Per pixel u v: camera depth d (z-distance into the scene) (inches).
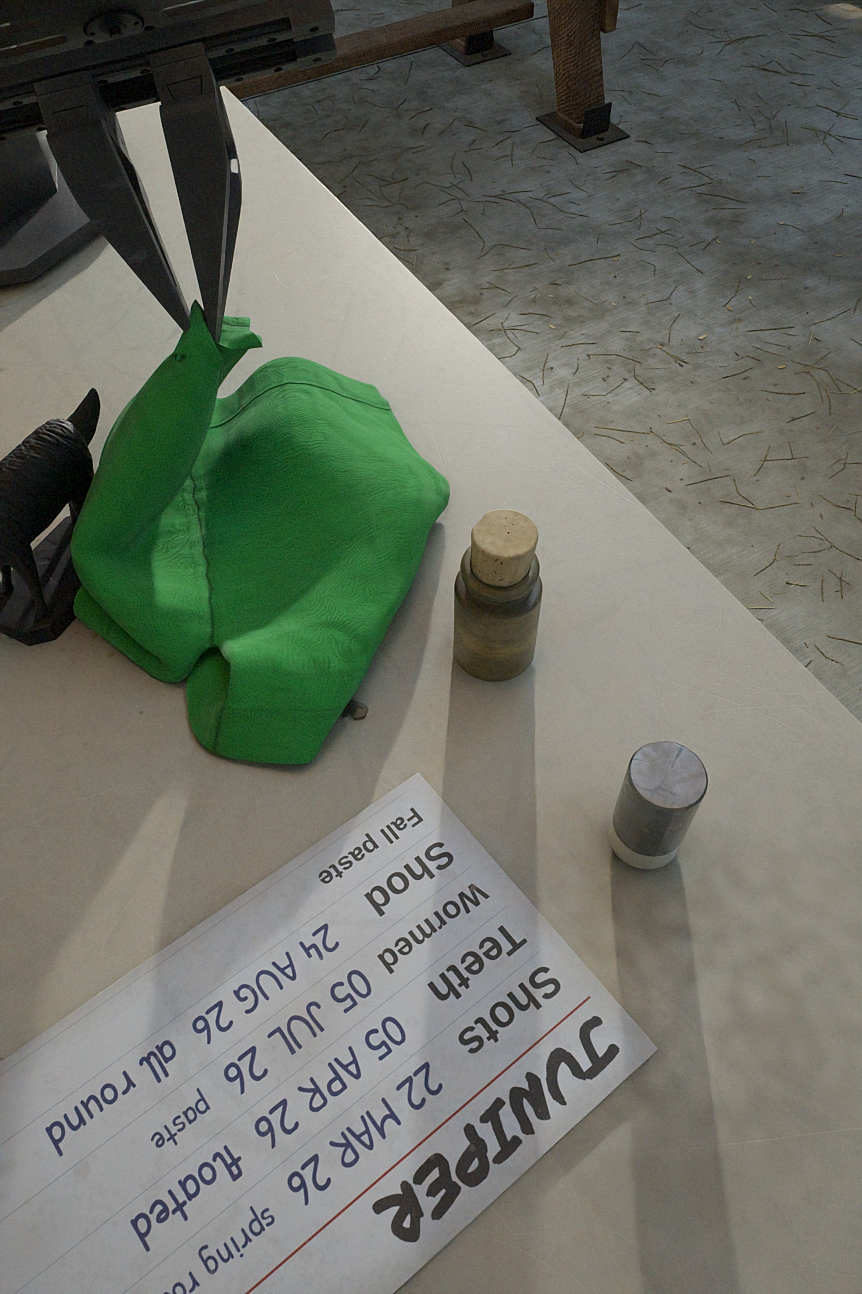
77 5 12.70
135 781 14.56
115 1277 10.84
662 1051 12.28
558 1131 11.68
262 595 16.05
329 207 23.72
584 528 17.50
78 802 14.37
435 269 82.51
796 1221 11.19
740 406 72.13
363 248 22.69
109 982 12.83
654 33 108.62
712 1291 10.80
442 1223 11.13
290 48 13.89
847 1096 11.96
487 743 14.91
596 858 13.80
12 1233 11.09
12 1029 12.49
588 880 13.61
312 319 21.12
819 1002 12.62
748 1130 11.75
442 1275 10.91
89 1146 11.61
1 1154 11.57
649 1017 12.53
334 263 22.34
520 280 81.52
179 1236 11.07
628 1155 11.60
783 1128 11.76
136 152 25.31
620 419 71.37
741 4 112.91
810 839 13.95
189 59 12.89
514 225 86.35
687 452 69.30
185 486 17.28
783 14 111.28
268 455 16.92
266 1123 11.75
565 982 12.71
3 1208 11.24
